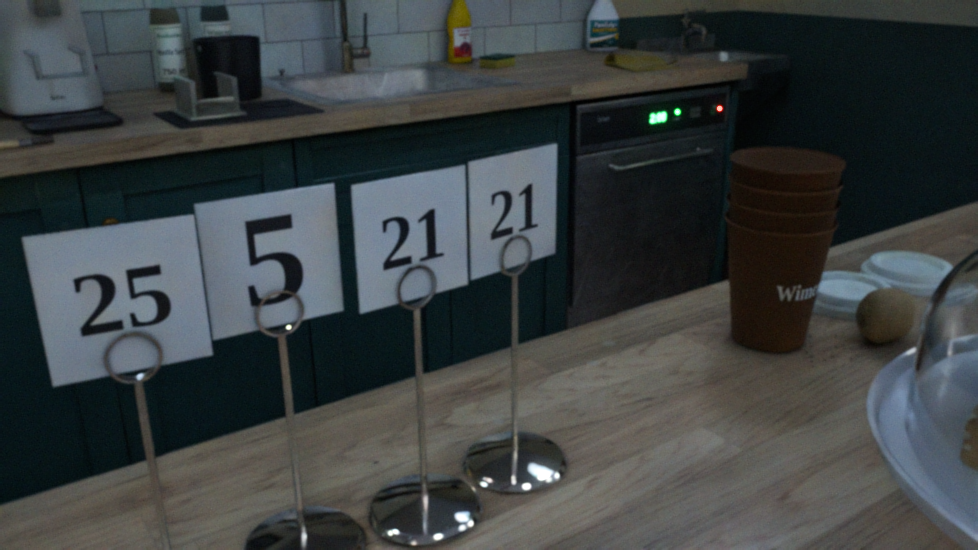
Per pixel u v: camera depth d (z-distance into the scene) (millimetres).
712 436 612
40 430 1712
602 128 2306
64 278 378
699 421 632
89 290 384
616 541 505
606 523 521
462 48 2566
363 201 447
